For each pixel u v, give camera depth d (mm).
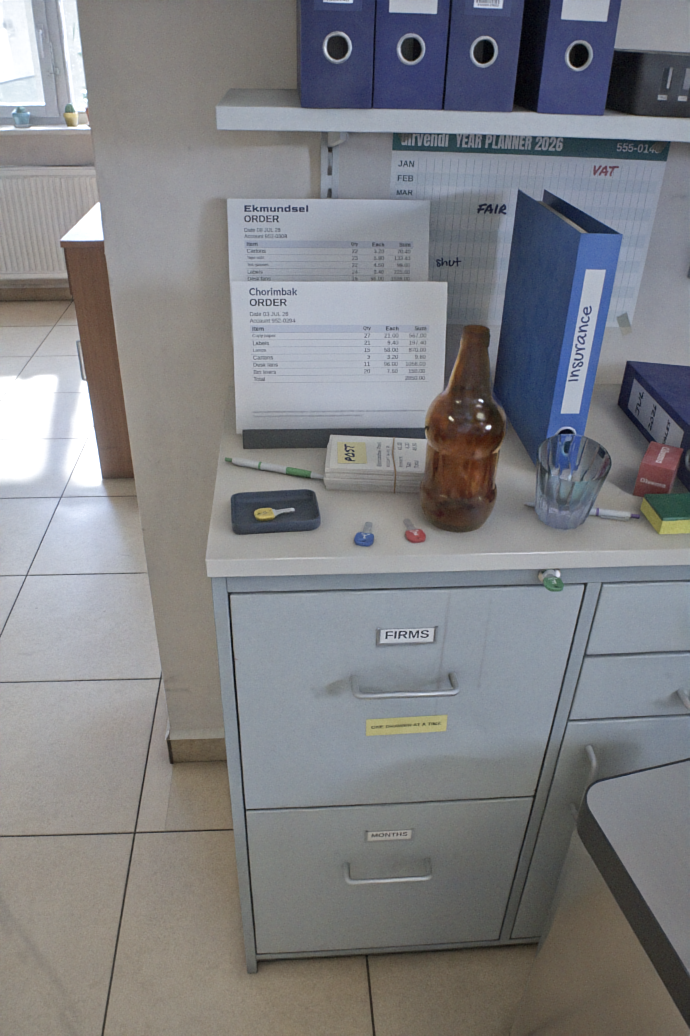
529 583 948
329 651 983
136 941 1429
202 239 1187
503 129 858
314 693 1020
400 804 1158
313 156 1135
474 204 1186
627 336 1318
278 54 1061
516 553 908
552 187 1180
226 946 1427
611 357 1337
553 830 1217
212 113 1095
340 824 1170
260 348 1096
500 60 819
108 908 1482
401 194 1171
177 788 1725
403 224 1161
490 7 791
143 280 1213
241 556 890
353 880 1197
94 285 2493
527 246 1094
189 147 1116
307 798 1132
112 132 1098
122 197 1146
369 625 965
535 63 852
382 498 1003
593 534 943
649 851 884
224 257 1204
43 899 1492
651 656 1030
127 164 1122
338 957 1415
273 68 1069
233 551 897
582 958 982
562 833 1223
